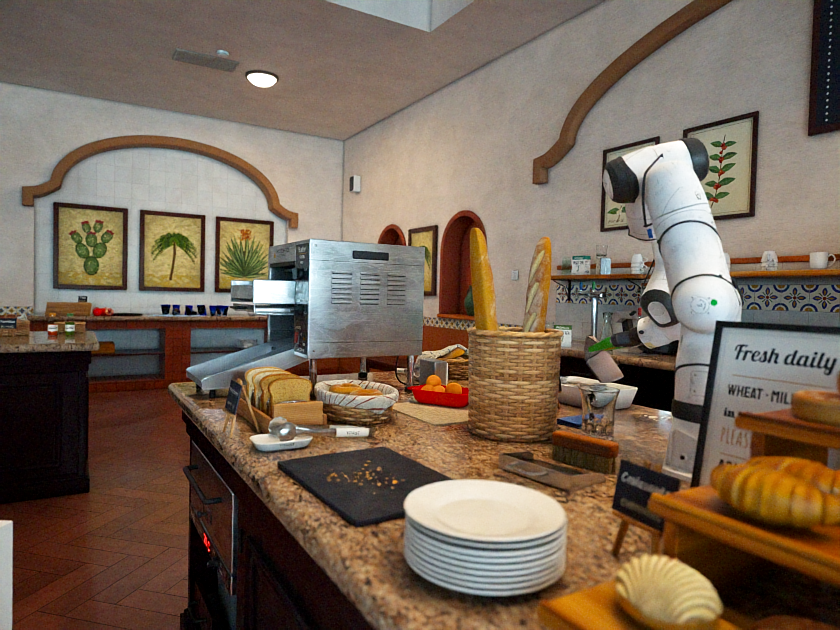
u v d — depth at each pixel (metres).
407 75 6.086
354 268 1.854
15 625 2.120
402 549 0.764
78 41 5.448
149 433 4.963
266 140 8.162
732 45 3.598
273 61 5.805
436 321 6.497
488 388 1.359
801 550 0.514
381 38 5.220
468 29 5.000
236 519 1.483
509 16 4.750
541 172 4.954
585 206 4.622
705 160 1.211
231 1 4.619
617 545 0.763
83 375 3.486
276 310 1.870
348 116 7.553
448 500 0.768
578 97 4.694
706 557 0.650
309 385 1.437
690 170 1.146
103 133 7.127
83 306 6.757
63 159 6.810
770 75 3.400
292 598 1.071
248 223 8.154
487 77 5.732
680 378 1.143
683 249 1.117
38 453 3.383
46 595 2.330
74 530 2.956
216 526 1.635
